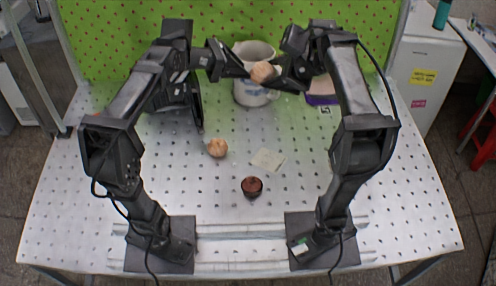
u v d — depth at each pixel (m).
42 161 1.998
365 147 0.562
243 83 1.198
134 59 1.344
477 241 1.558
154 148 1.151
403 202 0.986
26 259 0.838
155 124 1.230
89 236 0.913
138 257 0.829
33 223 0.929
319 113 1.261
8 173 1.920
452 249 0.857
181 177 1.068
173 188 1.039
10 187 1.842
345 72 0.589
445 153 2.014
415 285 1.430
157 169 1.089
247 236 0.927
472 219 1.661
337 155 0.567
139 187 0.632
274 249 0.899
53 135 2.016
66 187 1.033
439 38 1.462
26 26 1.521
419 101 1.720
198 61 0.750
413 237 0.899
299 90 0.836
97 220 0.952
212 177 1.068
